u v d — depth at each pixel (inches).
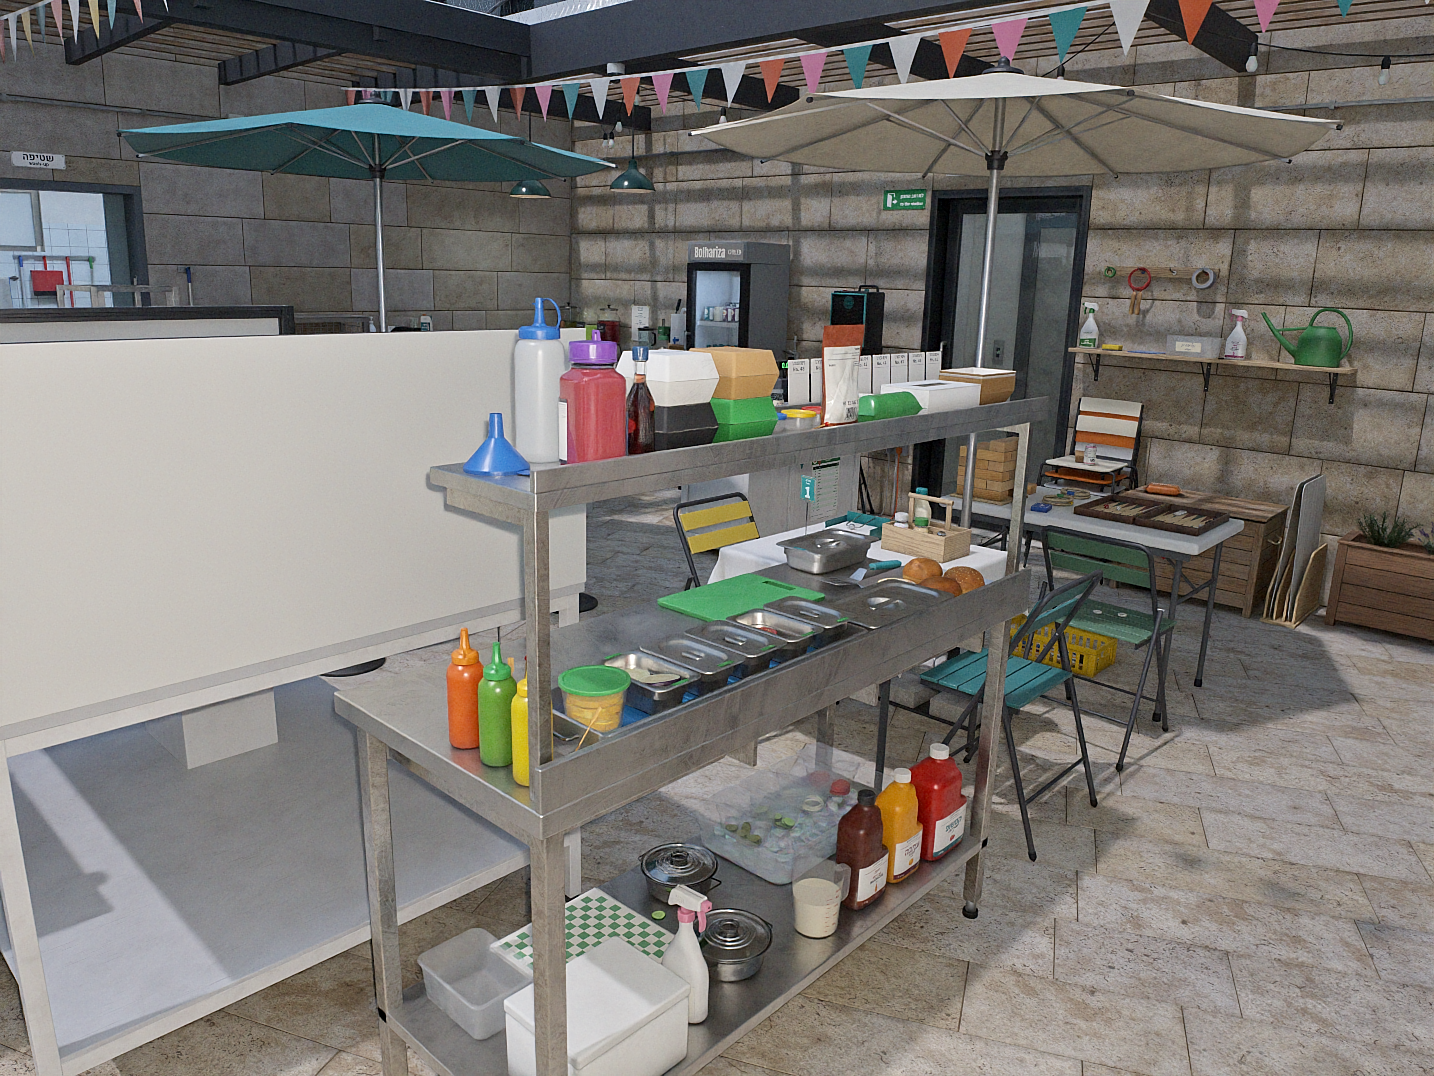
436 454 83.67
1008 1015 91.34
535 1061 67.68
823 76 268.04
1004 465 167.67
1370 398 203.65
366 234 305.91
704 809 126.32
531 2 369.95
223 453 70.95
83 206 348.77
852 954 99.46
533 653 54.66
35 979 68.31
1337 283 204.39
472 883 95.71
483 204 333.86
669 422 62.28
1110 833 122.89
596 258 355.05
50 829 99.78
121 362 65.03
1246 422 220.67
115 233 262.74
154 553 68.74
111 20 143.48
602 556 238.91
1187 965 98.58
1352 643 192.80
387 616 83.08
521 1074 69.31
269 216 283.51
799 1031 88.83
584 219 356.07
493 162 206.64
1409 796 133.16
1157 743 147.90
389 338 78.65
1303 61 201.78
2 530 61.76
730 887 93.92
